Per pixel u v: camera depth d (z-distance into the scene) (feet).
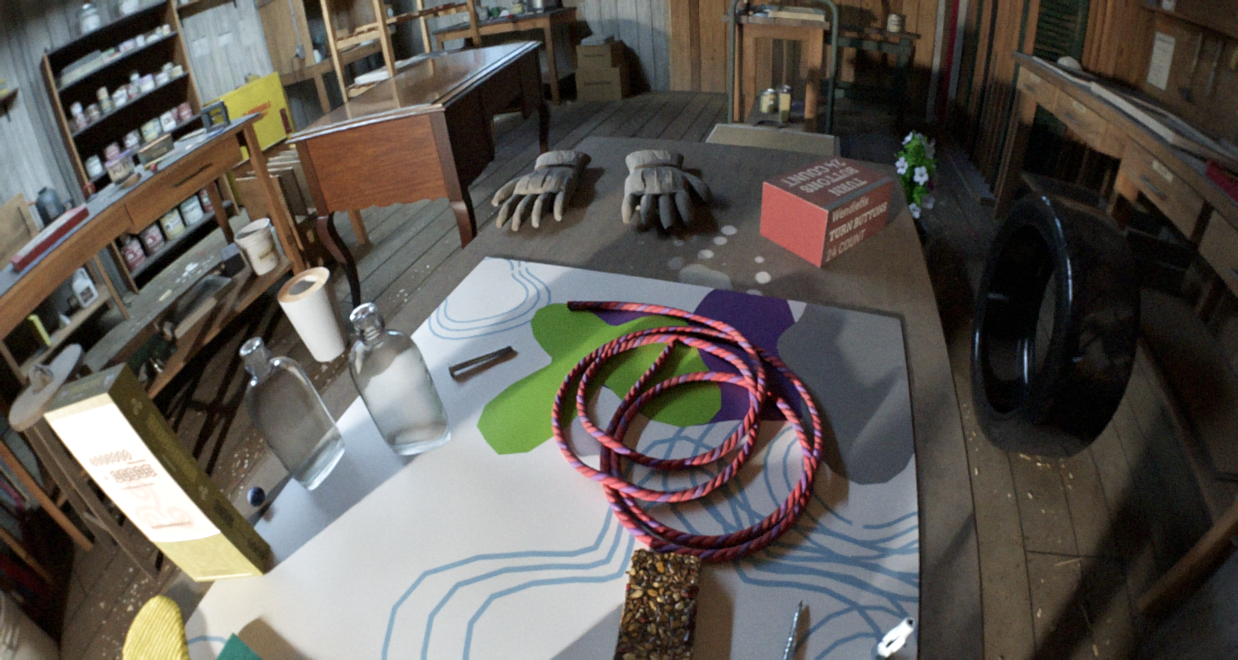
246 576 0.964
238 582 0.955
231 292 5.888
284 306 5.038
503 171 9.929
